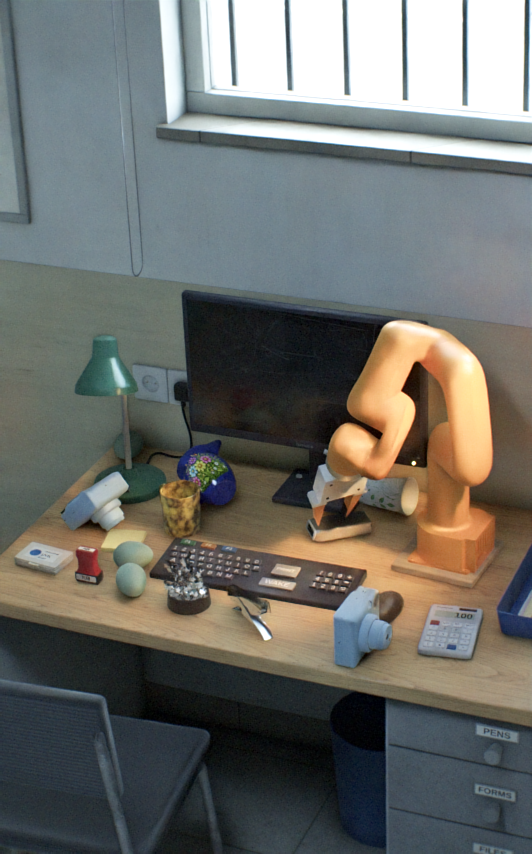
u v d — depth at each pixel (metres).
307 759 4.175
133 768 3.437
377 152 3.475
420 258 3.561
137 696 4.314
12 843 3.280
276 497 3.768
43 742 3.063
